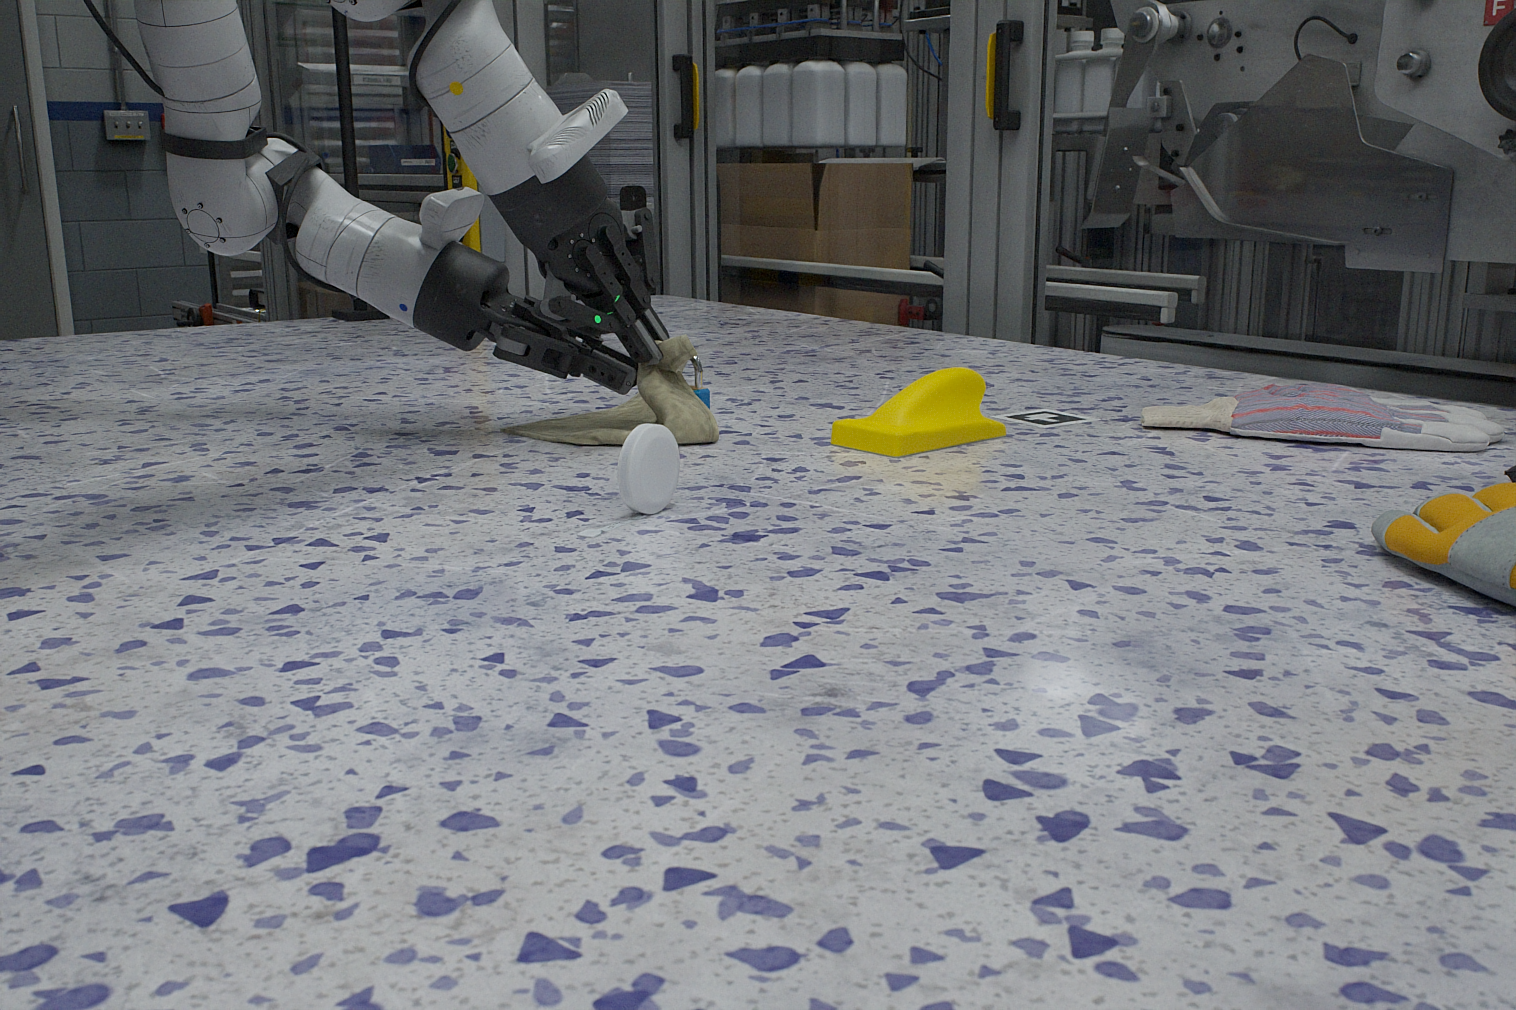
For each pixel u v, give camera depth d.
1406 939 0.385
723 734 0.526
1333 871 0.422
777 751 0.510
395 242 1.071
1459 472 0.956
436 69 0.935
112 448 1.059
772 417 1.173
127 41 5.852
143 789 0.481
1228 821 0.454
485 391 1.314
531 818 0.459
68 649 0.621
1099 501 0.880
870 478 0.947
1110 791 0.476
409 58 0.947
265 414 1.199
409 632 0.641
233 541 0.797
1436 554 0.695
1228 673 0.585
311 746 0.516
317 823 0.456
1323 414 1.044
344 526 0.829
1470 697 0.557
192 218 1.065
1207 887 0.413
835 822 0.455
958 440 1.050
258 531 0.818
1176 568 0.735
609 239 1.029
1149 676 0.582
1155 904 0.404
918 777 0.488
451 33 0.931
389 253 1.069
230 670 0.594
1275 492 0.902
